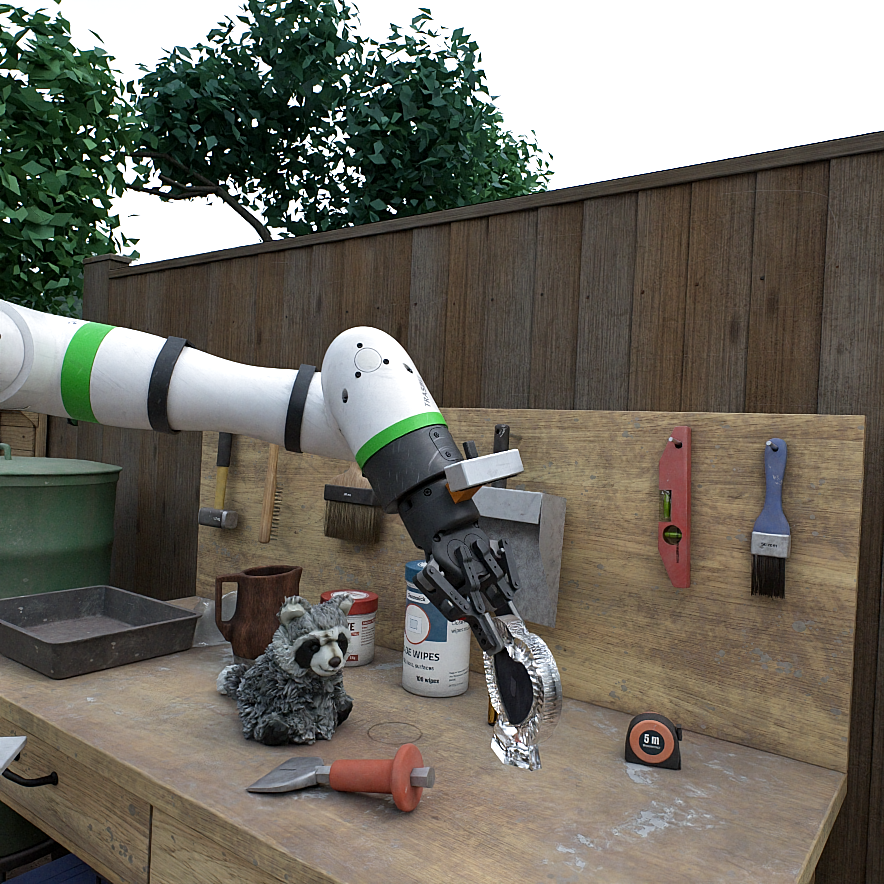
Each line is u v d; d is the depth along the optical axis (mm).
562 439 1294
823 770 1034
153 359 877
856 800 1096
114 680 1260
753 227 1199
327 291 1771
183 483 2098
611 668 1233
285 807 864
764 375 1181
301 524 1682
